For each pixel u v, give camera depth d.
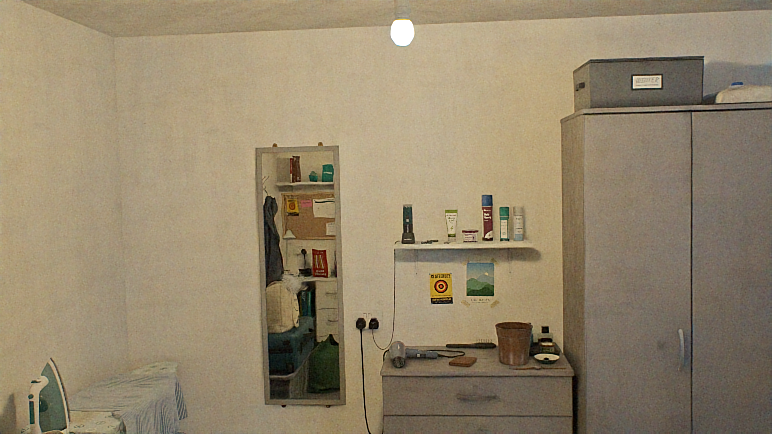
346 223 3.431
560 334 3.377
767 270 2.709
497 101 3.334
